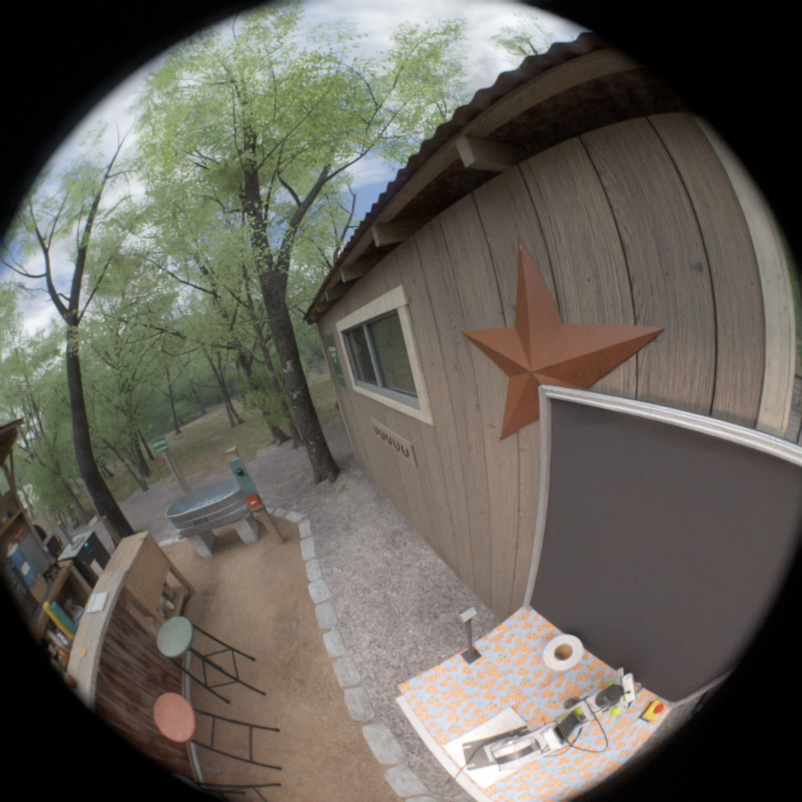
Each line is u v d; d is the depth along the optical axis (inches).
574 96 6.22
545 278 20.65
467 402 40.60
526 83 6.19
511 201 19.35
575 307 19.04
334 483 148.25
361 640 55.97
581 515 19.69
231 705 29.18
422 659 47.38
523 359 25.36
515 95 7.82
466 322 34.07
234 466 89.28
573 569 21.43
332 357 130.14
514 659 22.96
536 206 17.36
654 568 11.80
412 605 65.64
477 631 51.80
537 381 24.29
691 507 9.08
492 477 40.45
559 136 14.04
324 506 127.69
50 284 50.83
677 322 10.61
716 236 4.31
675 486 10.51
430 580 73.55
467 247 27.93
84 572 41.66
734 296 4.99
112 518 95.47
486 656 25.00
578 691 13.51
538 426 28.43
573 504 20.45
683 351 10.83
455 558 67.91
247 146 80.65
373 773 14.72
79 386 89.75
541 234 18.63
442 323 39.22
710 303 7.30
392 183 25.14
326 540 102.51
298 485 154.27
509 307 26.38
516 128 14.19
